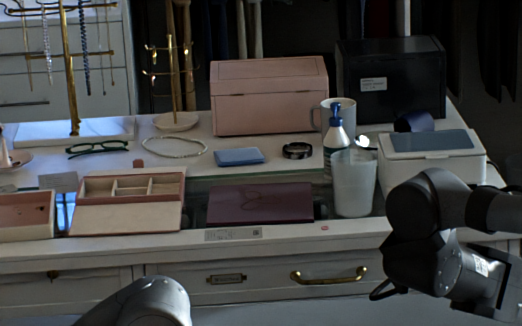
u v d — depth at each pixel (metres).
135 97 4.280
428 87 2.970
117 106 4.243
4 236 2.445
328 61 4.768
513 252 2.473
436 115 2.996
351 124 2.849
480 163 2.485
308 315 2.165
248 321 2.155
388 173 2.490
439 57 2.947
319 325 2.130
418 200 1.366
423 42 3.014
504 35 4.580
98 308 1.170
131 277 2.440
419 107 2.986
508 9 4.493
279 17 4.776
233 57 4.820
